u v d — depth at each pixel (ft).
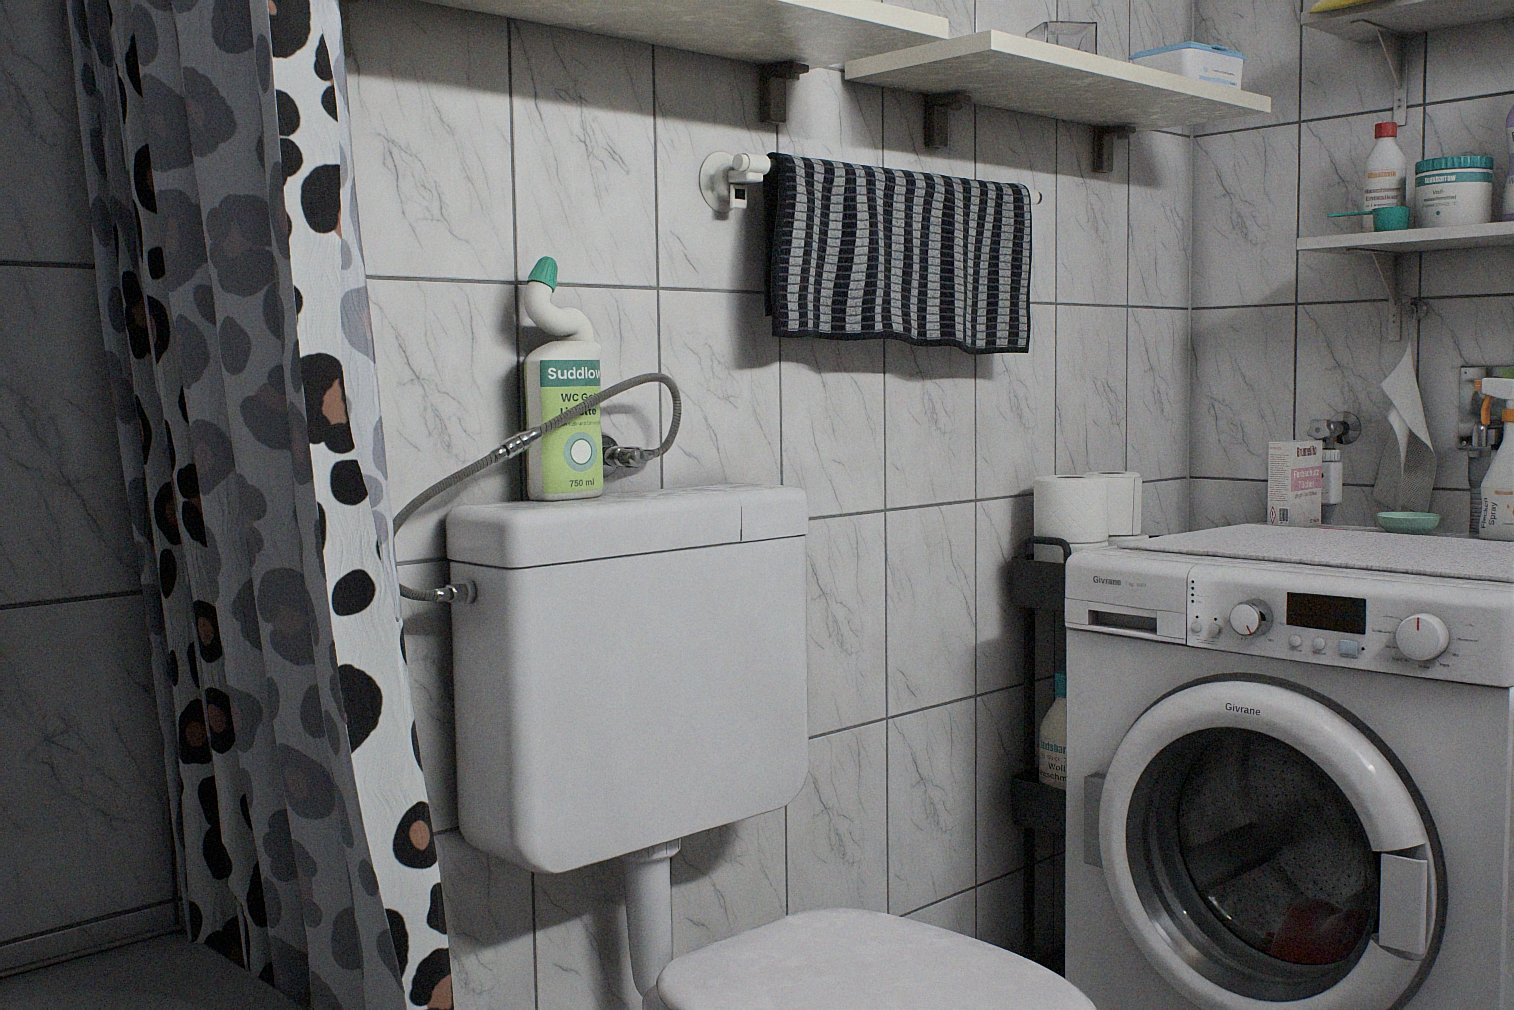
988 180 7.322
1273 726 5.911
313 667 3.893
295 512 3.831
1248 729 6.016
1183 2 8.458
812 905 6.729
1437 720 5.590
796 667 5.922
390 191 5.073
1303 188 8.130
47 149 4.306
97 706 4.490
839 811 6.820
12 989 4.248
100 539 4.469
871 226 6.335
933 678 7.237
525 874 5.620
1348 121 7.923
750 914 6.459
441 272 5.228
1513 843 5.476
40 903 4.407
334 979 4.055
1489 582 5.639
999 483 7.517
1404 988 5.671
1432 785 5.621
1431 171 7.151
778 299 6.007
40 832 4.396
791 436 6.473
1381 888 5.631
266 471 3.827
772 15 5.351
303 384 3.743
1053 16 7.617
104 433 4.461
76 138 4.360
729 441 6.222
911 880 7.205
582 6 5.183
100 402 4.448
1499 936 5.481
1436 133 7.597
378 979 3.770
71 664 4.431
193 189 3.964
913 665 7.127
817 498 6.607
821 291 6.265
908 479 7.028
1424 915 5.548
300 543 3.676
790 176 6.011
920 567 7.124
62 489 4.386
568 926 5.775
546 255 5.531
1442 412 7.676
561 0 5.097
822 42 5.799
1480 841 5.506
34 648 4.356
